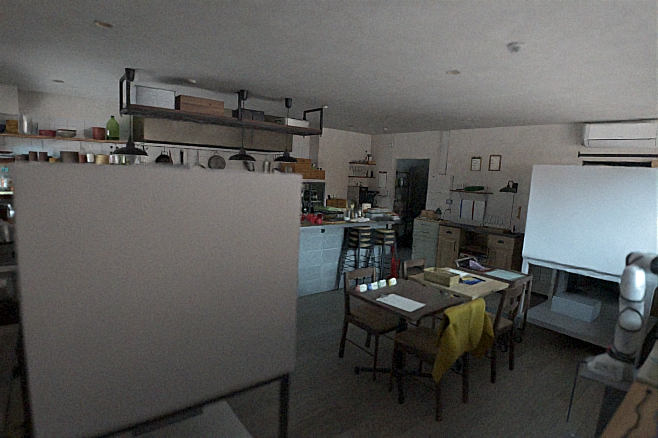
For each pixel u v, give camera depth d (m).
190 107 3.692
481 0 1.630
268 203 1.369
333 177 7.140
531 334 3.841
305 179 6.321
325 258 4.880
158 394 1.207
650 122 3.891
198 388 1.296
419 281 3.235
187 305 1.229
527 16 1.752
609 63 2.314
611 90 2.958
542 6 1.636
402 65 2.708
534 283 5.172
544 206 3.556
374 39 2.212
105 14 1.978
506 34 1.995
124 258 1.086
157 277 1.155
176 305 1.206
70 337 1.023
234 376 1.382
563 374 3.035
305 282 4.720
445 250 5.863
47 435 1.015
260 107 4.920
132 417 1.163
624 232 3.034
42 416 1.001
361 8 1.797
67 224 0.983
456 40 2.141
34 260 0.946
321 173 6.552
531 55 2.297
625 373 1.853
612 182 3.089
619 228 3.063
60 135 4.412
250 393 2.596
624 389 1.782
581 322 3.624
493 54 2.335
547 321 3.621
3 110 3.940
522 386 2.838
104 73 3.339
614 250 3.099
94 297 1.049
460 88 3.288
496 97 3.544
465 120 5.052
